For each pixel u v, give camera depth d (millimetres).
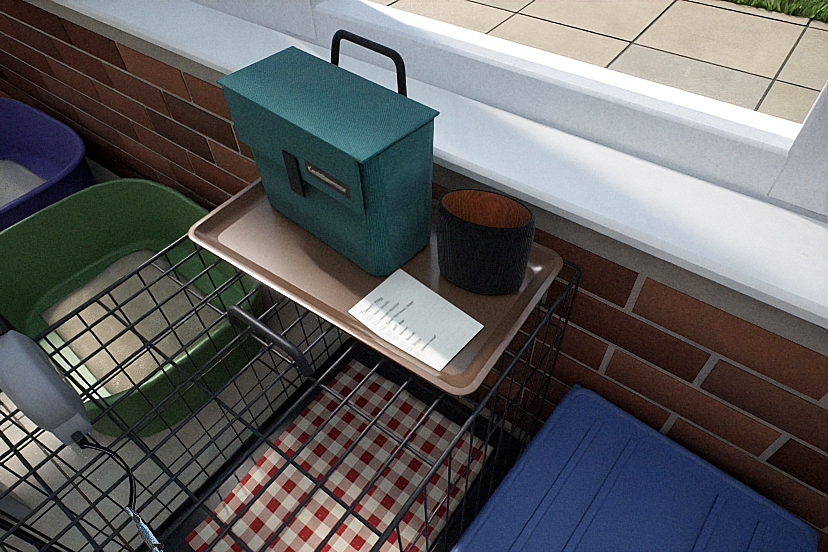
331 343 1218
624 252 636
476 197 587
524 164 660
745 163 596
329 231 651
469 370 554
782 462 681
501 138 699
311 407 1094
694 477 705
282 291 614
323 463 1016
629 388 784
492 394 543
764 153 577
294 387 1143
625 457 723
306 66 621
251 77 607
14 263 1252
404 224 607
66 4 1077
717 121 605
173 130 1195
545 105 707
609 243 641
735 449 724
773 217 584
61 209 1291
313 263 666
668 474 709
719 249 554
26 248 1265
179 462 1038
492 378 1003
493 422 1076
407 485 983
